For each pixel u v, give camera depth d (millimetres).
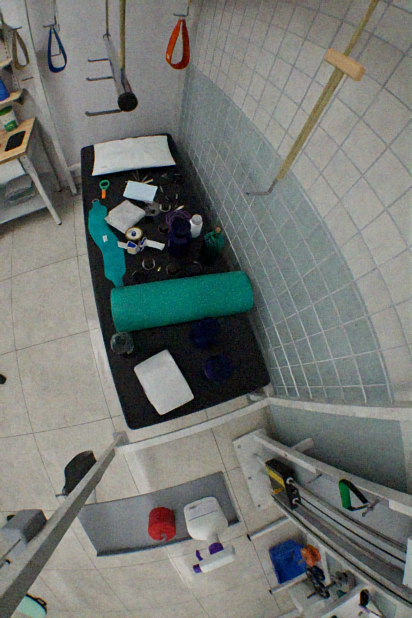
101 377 1418
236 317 1071
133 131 1533
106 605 795
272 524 1232
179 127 1594
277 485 1005
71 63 799
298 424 1112
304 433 1064
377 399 584
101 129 1406
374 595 381
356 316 631
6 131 956
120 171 1212
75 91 1011
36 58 608
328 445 870
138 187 1172
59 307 1501
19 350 1365
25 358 1358
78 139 1407
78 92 1029
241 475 1349
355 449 696
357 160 451
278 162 752
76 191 1775
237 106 822
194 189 1264
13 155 912
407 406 410
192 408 928
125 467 1267
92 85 1020
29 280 1517
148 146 1228
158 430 1375
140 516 514
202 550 1126
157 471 1290
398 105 266
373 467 597
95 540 459
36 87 777
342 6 175
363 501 420
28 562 185
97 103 1174
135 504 525
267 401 1214
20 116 981
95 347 1467
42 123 1128
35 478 1119
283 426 1292
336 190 561
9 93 765
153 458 1314
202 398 946
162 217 1175
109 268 1045
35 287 1511
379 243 485
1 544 823
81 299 1543
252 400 1504
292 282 920
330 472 644
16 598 98
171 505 540
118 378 920
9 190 1269
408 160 319
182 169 1306
